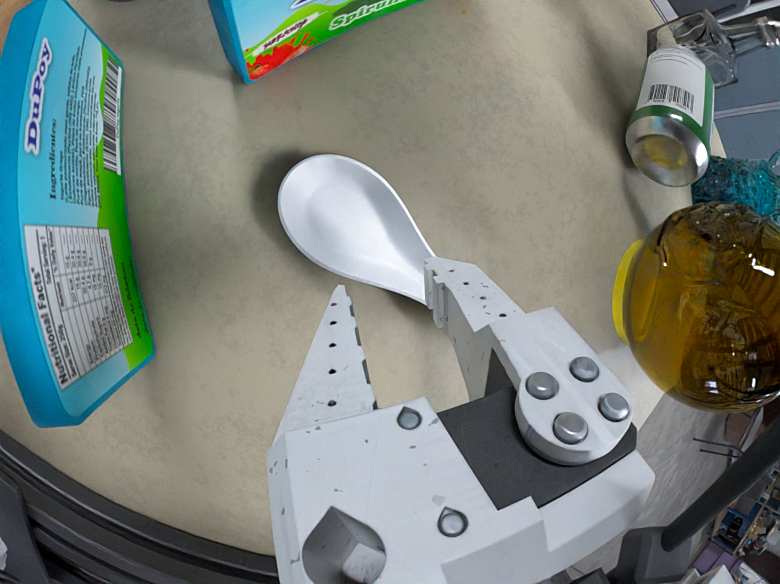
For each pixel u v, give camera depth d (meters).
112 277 0.104
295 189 0.134
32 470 0.101
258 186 0.139
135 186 0.123
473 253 0.169
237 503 0.154
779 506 1.482
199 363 0.141
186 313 0.137
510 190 0.171
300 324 0.152
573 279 0.190
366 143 0.149
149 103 0.118
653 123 0.148
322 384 0.074
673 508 1.932
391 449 0.052
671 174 0.172
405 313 0.164
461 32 0.152
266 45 0.107
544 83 0.169
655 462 1.555
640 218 0.203
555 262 0.184
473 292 0.099
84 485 0.126
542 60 0.167
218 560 0.139
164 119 0.122
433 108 0.154
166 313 0.134
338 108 0.143
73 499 0.110
